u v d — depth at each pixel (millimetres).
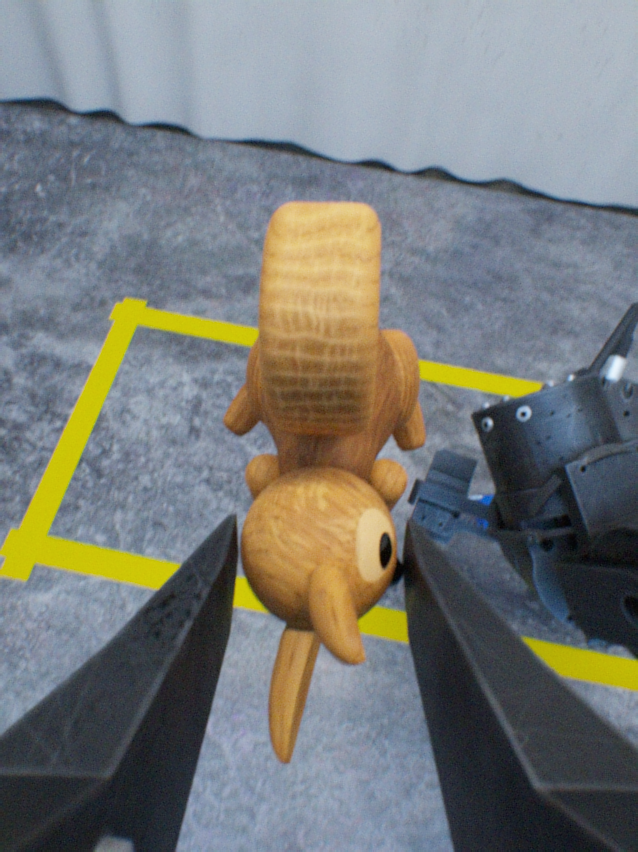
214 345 587
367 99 689
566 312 649
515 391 588
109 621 447
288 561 102
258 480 133
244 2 629
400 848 389
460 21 611
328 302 86
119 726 70
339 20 625
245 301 620
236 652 443
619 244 714
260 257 654
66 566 465
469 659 81
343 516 104
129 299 608
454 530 395
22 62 731
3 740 68
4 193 673
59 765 65
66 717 71
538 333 630
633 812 58
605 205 774
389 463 133
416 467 536
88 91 745
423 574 99
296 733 108
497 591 483
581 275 681
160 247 650
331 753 414
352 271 87
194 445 529
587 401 268
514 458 276
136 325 592
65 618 445
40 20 682
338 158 752
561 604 276
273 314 87
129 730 69
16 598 450
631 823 55
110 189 691
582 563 239
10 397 539
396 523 506
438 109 692
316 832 390
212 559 102
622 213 779
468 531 394
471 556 497
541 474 269
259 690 431
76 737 68
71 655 433
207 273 636
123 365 566
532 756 67
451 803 91
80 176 698
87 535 479
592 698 447
